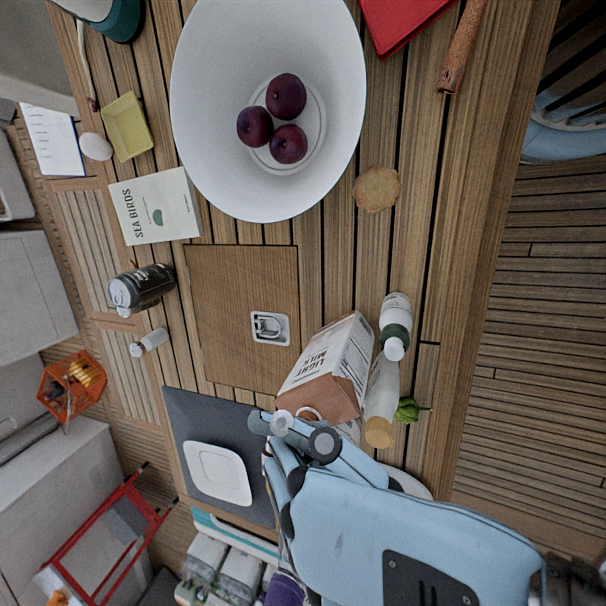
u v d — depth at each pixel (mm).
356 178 396
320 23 299
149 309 642
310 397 314
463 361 460
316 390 309
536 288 988
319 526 161
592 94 507
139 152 489
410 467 531
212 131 396
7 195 1669
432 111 345
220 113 393
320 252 455
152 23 430
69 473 2106
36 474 1974
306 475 176
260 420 210
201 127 386
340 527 156
